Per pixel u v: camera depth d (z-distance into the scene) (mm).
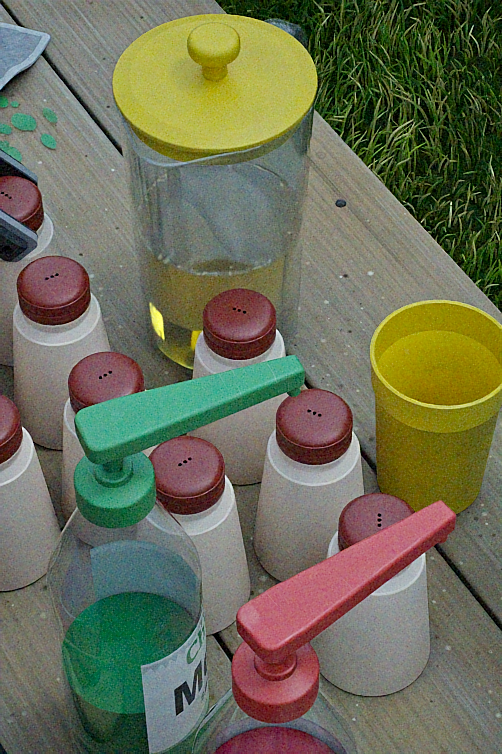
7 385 1081
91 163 1202
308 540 961
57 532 997
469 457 976
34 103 1240
